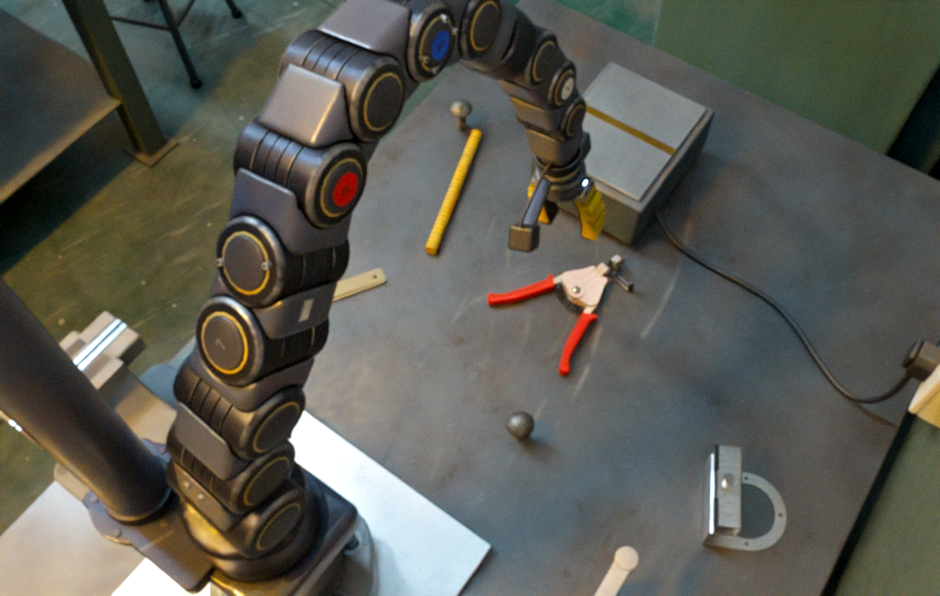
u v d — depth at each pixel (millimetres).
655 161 1109
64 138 2054
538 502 973
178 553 733
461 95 1279
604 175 1096
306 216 514
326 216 522
